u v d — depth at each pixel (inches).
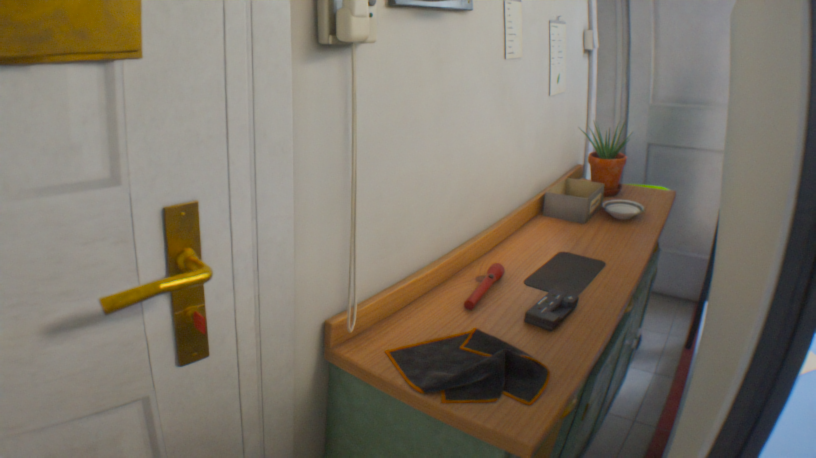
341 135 28.42
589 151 60.12
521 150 44.95
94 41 17.91
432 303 32.41
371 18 27.56
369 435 25.89
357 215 29.65
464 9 35.53
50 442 16.66
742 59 25.28
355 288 28.76
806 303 5.70
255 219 23.82
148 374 19.56
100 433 18.13
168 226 19.99
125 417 19.04
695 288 65.60
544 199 48.61
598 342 23.51
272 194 24.42
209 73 21.27
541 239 40.97
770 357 6.14
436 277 34.75
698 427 8.94
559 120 52.15
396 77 31.40
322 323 28.30
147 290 16.98
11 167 16.43
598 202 45.51
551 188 47.69
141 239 19.44
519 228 44.44
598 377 29.39
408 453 23.30
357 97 29.14
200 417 21.26
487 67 39.32
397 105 31.58
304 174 26.76
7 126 16.24
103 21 18.09
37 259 16.72
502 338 26.49
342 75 28.29
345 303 29.49
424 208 34.26
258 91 23.68
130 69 19.04
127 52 18.86
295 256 26.62
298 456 27.84
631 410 45.13
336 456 28.34
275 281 24.77
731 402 6.68
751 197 12.84
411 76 32.42
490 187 40.92
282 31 24.46
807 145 6.17
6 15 15.80
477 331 27.20
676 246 70.43
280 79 24.48
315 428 28.66
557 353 23.57
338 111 28.19
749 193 13.73
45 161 17.23
